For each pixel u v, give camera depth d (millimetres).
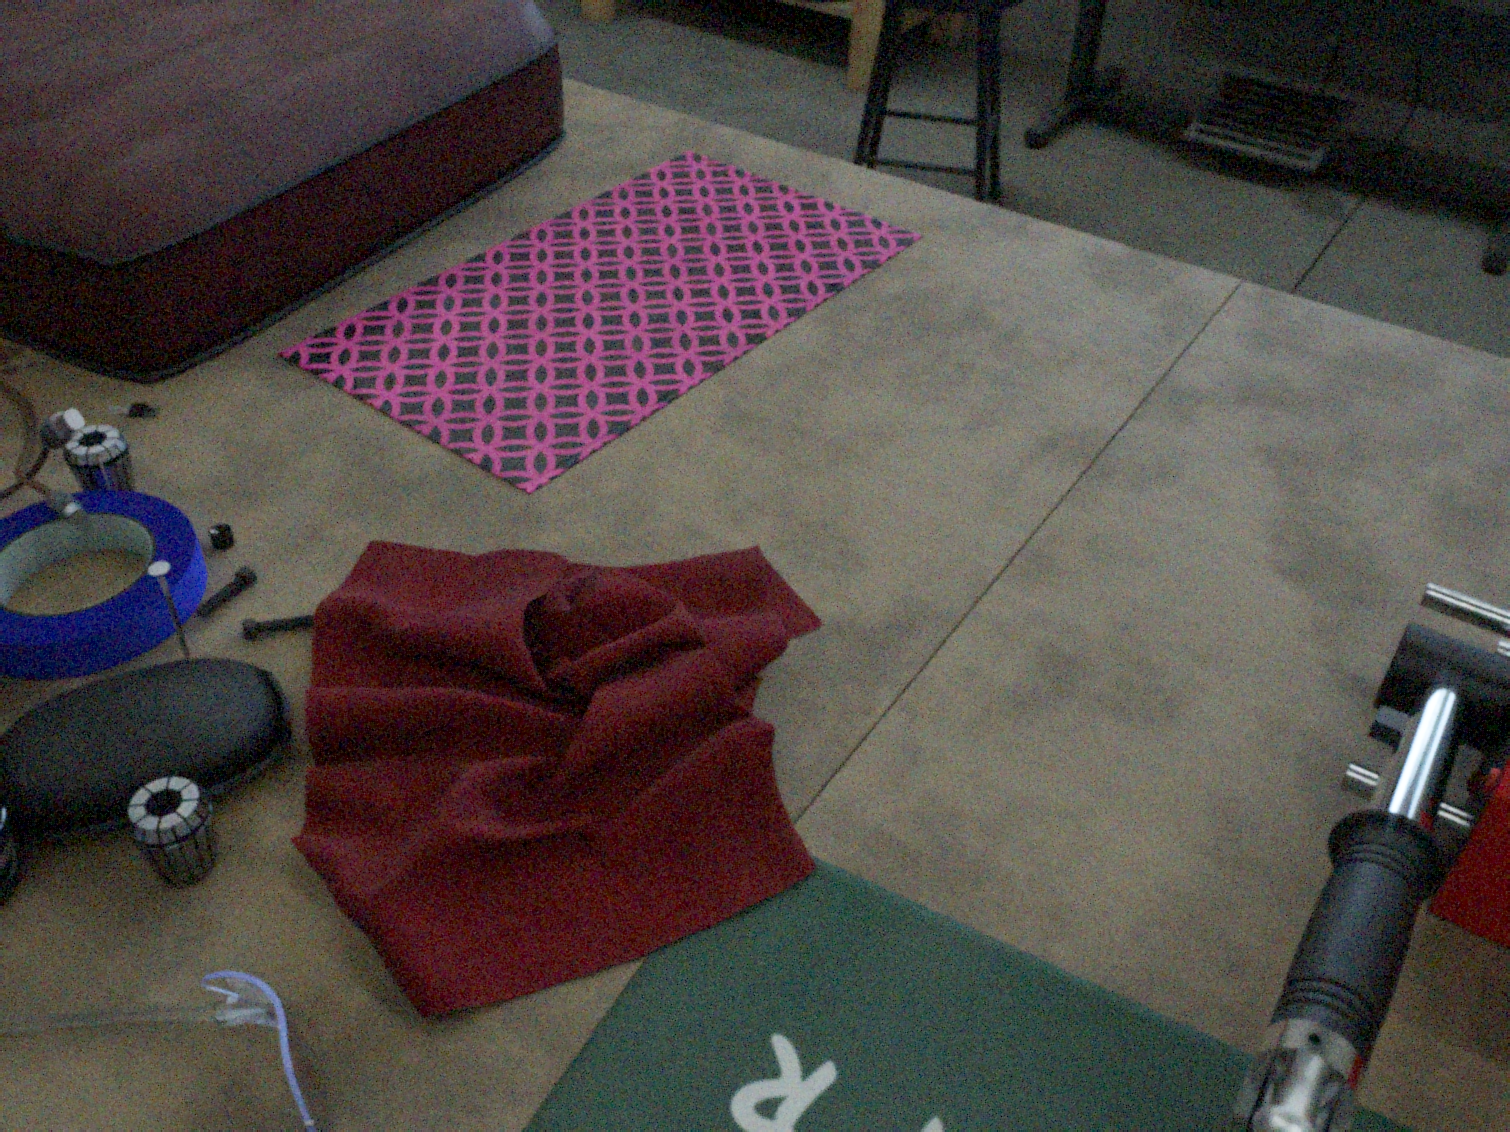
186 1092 507
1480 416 861
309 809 601
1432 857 497
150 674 623
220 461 802
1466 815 553
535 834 578
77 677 667
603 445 820
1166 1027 533
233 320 887
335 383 864
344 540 749
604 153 1133
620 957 552
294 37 975
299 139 899
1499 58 2813
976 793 622
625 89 3434
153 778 587
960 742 645
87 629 658
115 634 663
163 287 835
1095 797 622
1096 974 552
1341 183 3096
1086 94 3296
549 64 1090
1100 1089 513
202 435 821
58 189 810
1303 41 3271
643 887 575
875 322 935
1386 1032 535
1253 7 3029
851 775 629
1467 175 3140
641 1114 502
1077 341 921
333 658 677
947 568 741
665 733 612
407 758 629
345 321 921
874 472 805
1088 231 2896
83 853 588
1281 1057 417
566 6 3884
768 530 763
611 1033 527
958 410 856
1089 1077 517
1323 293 2713
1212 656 693
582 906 570
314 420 835
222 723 605
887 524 769
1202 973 553
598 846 587
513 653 640
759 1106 506
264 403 848
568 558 741
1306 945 458
